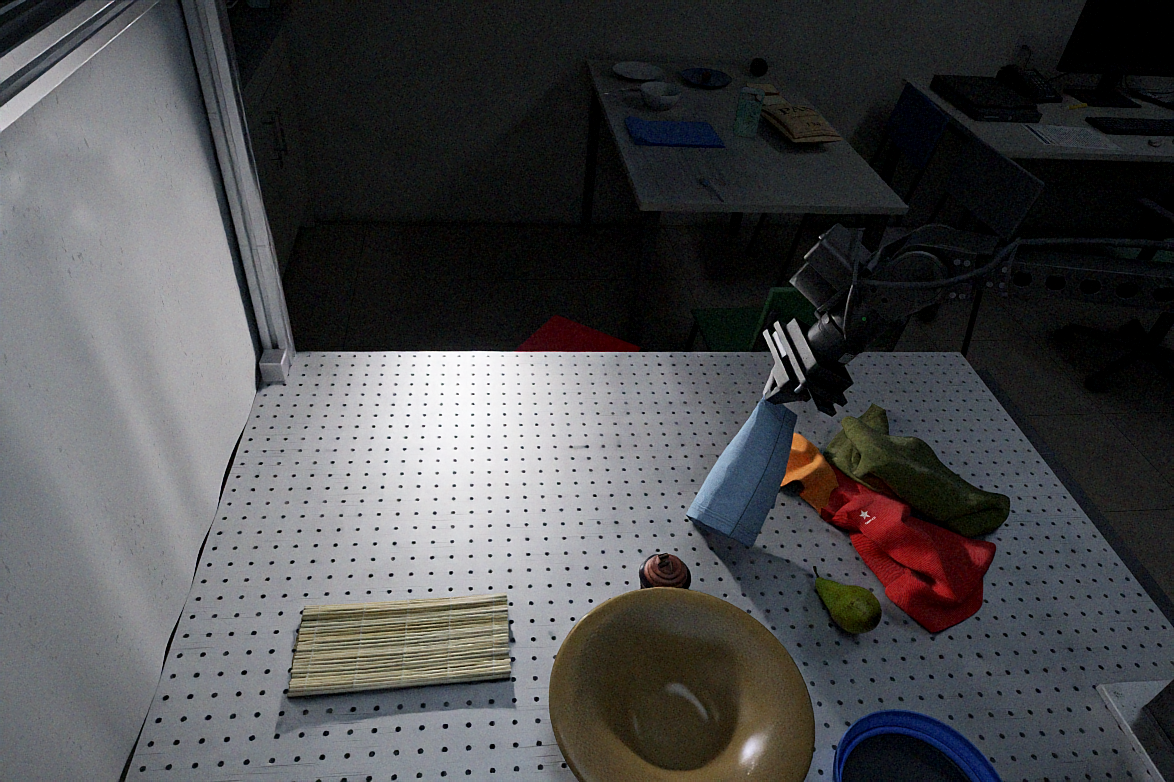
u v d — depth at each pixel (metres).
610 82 2.897
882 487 1.144
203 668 0.869
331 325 2.838
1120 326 3.268
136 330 0.810
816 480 1.147
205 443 1.011
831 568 1.047
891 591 1.013
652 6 3.018
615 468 1.161
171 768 0.784
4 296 0.589
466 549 1.024
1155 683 0.935
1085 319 3.290
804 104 2.879
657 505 1.110
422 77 3.085
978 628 0.992
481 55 3.058
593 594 0.985
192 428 0.960
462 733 0.835
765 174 2.361
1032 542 1.112
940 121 2.747
